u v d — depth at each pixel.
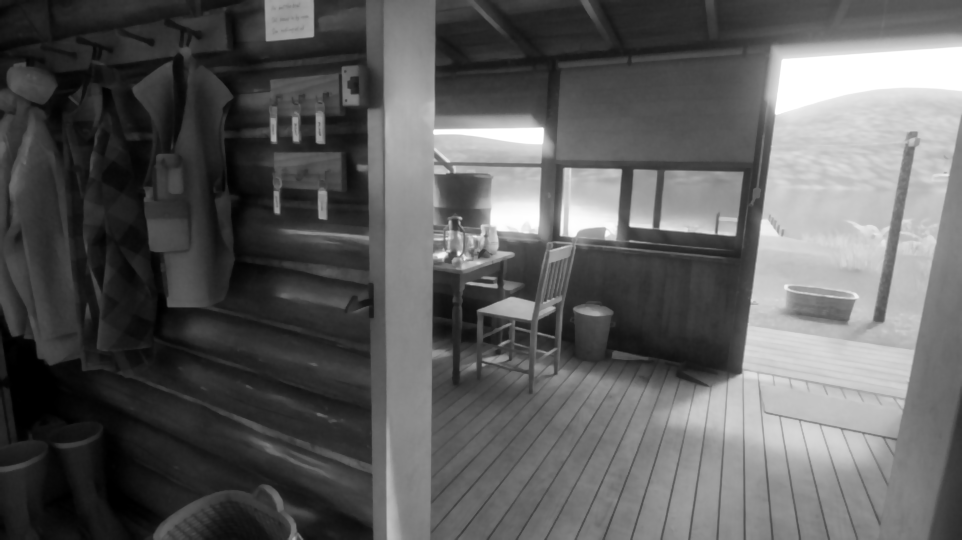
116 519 1.676
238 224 1.265
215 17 1.150
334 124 1.112
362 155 1.042
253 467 1.390
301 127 1.157
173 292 1.176
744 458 2.286
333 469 1.260
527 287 3.922
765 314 4.760
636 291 3.522
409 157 1.080
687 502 1.961
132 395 1.667
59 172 1.559
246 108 1.184
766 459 2.280
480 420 2.564
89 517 1.654
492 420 2.568
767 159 3.029
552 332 3.877
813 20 2.889
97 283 1.354
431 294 1.221
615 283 3.585
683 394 2.943
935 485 0.667
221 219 1.214
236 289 1.310
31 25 1.496
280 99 1.087
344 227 1.108
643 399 2.862
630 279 3.530
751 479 2.124
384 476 1.137
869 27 2.716
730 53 2.986
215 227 1.253
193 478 1.545
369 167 1.025
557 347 3.145
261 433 1.400
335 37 1.041
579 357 3.491
